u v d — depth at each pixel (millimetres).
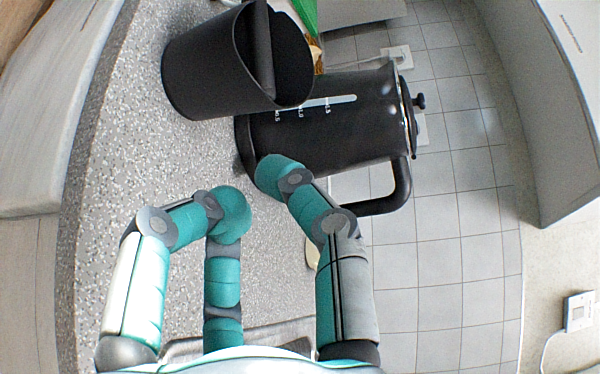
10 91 473
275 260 492
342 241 113
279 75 362
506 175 628
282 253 518
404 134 384
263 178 157
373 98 382
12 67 569
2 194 317
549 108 456
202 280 328
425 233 674
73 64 298
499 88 692
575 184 382
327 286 102
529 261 562
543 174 538
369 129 388
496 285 574
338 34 920
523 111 615
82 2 390
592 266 475
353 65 832
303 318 558
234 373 55
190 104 306
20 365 278
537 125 538
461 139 695
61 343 181
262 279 448
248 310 402
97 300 203
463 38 755
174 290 286
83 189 209
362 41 879
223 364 57
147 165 276
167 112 307
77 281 190
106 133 234
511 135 653
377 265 697
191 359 283
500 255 589
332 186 793
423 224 682
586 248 496
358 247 113
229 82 275
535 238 569
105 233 223
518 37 524
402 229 698
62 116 266
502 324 540
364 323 90
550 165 493
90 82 280
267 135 420
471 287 597
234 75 269
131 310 77
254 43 283
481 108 691
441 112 732
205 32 273
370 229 727
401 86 377
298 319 537
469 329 570
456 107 719
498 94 690
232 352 62
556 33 347
